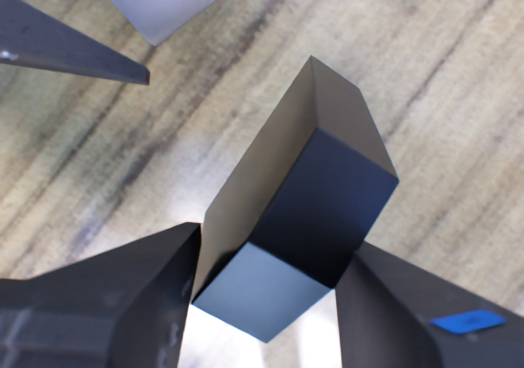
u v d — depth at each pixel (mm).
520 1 271
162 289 95
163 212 276
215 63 275
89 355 61
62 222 277
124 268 90
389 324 88
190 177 275
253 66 274
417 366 71
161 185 276
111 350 62
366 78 273
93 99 276
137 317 75
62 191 277
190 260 134
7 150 277
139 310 76
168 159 275
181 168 275
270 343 275
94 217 277
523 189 272
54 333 61
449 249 273
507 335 69
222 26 274
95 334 62
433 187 273
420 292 89
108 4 275
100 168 276
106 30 275
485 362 63
